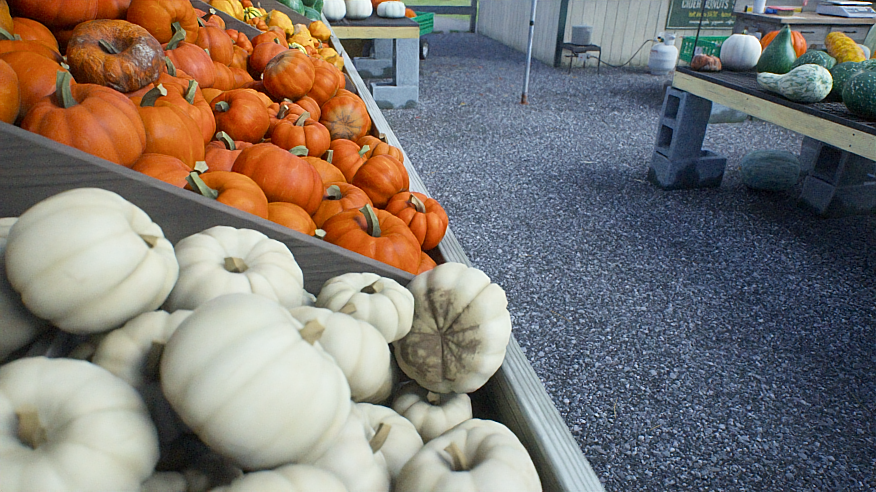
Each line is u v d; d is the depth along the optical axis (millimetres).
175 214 559
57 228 382
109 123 600
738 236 2960
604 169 3819
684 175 3473
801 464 1630
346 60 2297
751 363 2037
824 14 5138
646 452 1654
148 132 708
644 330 2186
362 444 429
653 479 1570
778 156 3404
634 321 2247
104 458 311
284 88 1185
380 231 750
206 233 517
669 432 1727
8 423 313
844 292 2486
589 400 1839
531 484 427
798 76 2505
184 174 663
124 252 396
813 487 1562
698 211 3227
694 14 7187
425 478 421
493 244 2793
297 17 2843
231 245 512
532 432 556
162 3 1087
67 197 402
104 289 391
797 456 1661
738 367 2015
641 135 4556
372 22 4773
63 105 608
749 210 3274
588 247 2800
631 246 2816
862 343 2165
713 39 5981
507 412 623
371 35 4714
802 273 2635
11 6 913
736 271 2632
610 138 4452
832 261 2743
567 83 6275
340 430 370
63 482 299
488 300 583
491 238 2850
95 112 596
